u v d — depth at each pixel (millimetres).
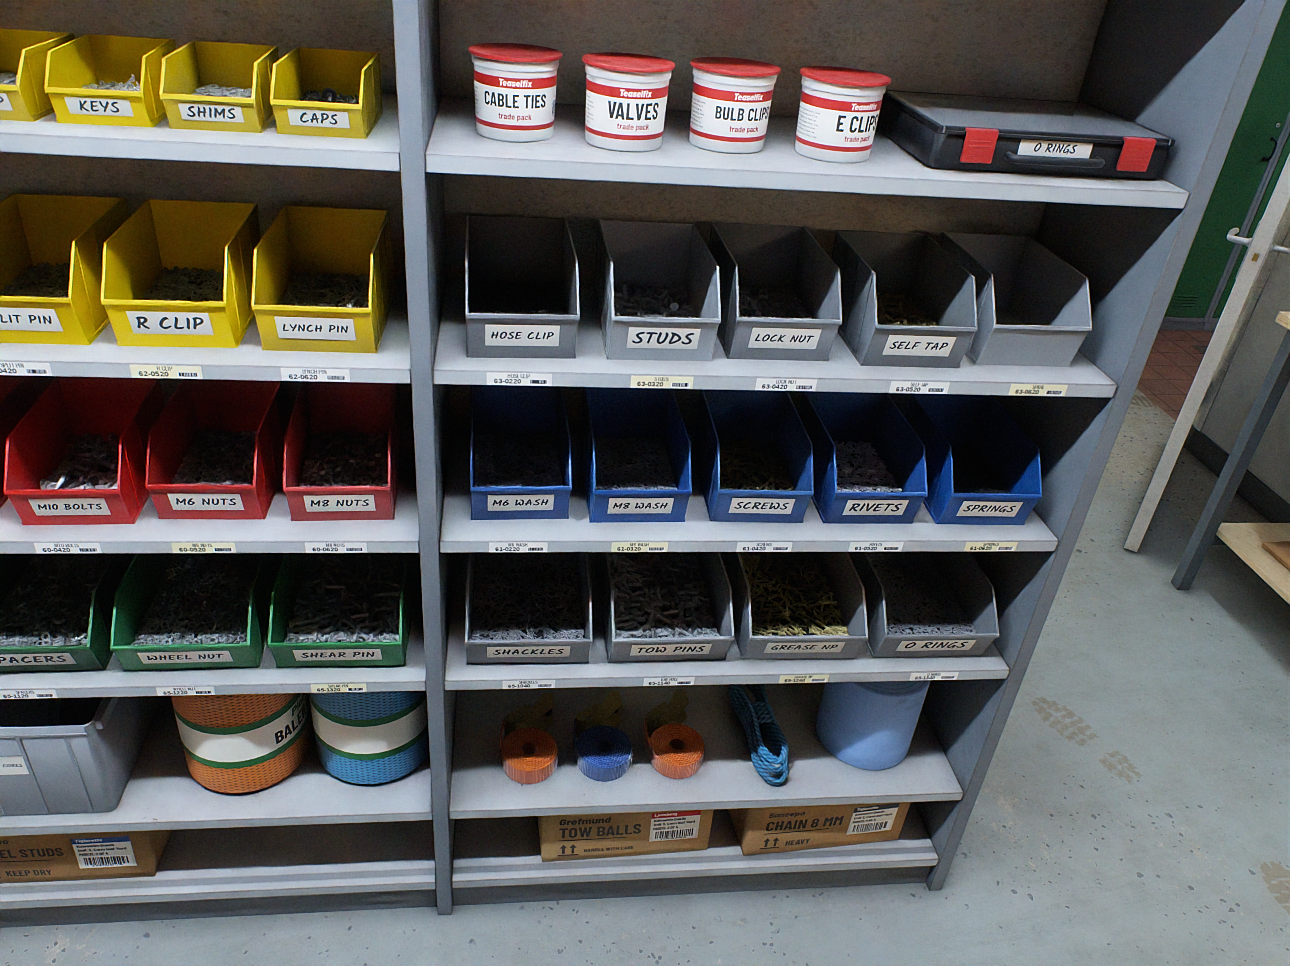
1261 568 2755
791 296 1537
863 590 1669
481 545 1452
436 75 1327
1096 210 1477
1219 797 2320
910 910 1998
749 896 1997
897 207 1592
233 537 1410
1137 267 1380
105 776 1654
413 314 1244
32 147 1096
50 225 1398
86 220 1399
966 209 1606
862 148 1260
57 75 1130
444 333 1393
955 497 1533
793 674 1665
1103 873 2111
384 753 1745
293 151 1128
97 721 1592
